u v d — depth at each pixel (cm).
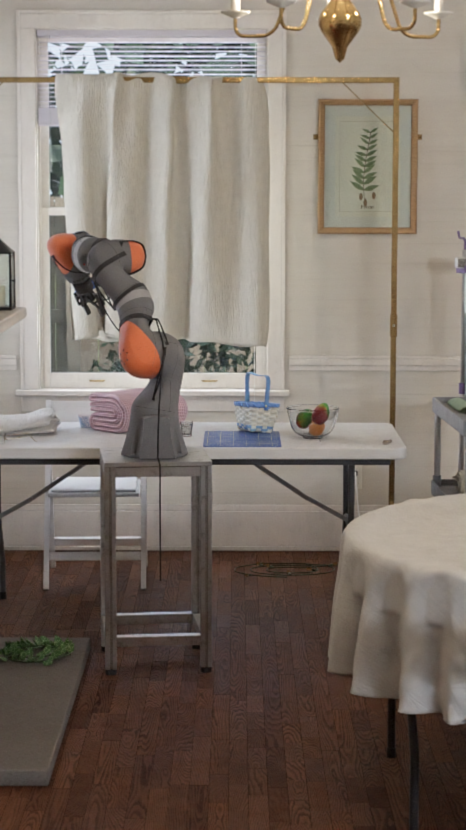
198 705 634.9
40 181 882.6
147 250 845.5
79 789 547.5
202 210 835.7
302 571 851.5
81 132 833.2
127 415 751.7
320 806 533.0
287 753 582.0
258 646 715.0
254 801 537.2
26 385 889.3
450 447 893.9
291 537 898.2
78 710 628.7
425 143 876.3
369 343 887.9
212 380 893.4
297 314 886.3
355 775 560.7
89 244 704.8
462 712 478.8
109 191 835.6
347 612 522.0
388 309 885.9
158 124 836.0
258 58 880.3
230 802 536.3
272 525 897.5
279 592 808.2
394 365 851.7
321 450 718.5
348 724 613.0
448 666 479.2
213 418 892.5
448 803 535.7
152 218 842.5
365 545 513.5
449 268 883.5
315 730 606.3
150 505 896.8
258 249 840.2
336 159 876.1
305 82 836.2
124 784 552.0
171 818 522.8
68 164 836.3
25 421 750.1
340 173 876.9
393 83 837.9
